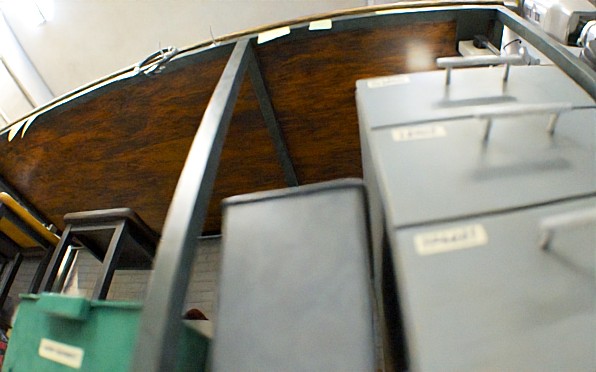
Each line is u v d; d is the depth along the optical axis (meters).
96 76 2.837
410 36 0.719
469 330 0.215
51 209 1.288
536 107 0.307
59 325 0.308
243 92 0.855
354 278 0.283
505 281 0.232
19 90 2.478
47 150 0.986
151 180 1.134
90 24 2.377
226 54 0.730
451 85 0.437
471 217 0.287
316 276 0.294
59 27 2.330
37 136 0.928
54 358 0.277
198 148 0.420
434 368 0.203
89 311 0.316
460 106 0.399
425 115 0.400
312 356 0.246
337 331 0.255
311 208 0.347
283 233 0.334
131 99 0.850
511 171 0.307
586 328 0.181
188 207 0.345
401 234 0.289
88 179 1.122
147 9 2.359
